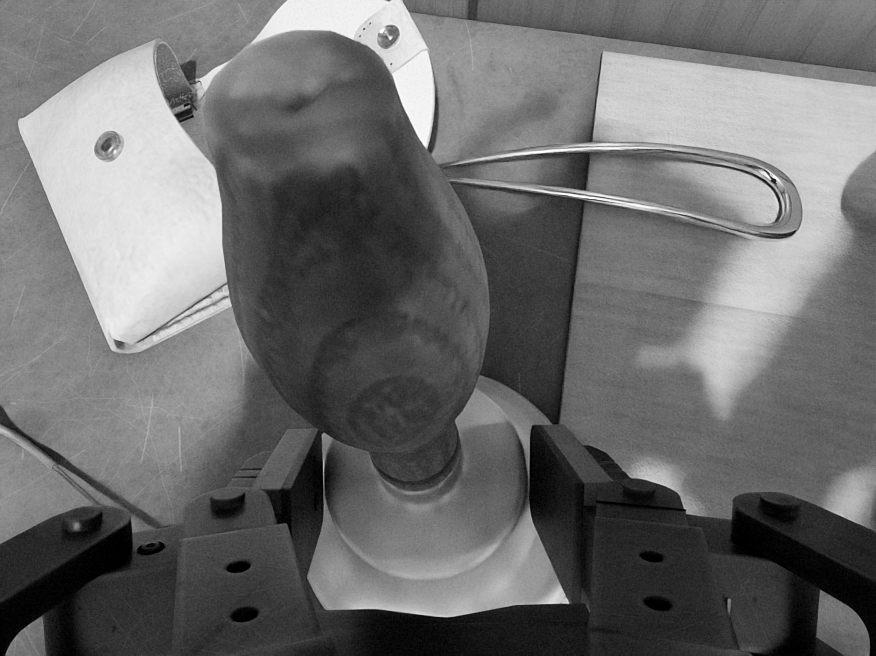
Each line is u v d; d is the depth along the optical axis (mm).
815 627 88
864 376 197
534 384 201
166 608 87
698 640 53
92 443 195
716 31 253
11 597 69
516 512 132
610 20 258
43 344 209
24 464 193
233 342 208
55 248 224
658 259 214
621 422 192
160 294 195
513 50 259
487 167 236
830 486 183
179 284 196
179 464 192
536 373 203
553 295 214
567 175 234
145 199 192
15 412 200
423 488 115
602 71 249
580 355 201
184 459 193
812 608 87
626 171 229
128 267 192
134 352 206
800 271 212
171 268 193
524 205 229
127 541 88
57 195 211
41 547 81
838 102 241
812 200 223
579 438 190
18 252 223
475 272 57
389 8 223
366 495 130
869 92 243
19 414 199
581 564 105
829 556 77
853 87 244
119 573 84
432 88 215
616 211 222
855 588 73
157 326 203
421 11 272
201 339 209
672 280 211
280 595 60
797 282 210
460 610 153
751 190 225
